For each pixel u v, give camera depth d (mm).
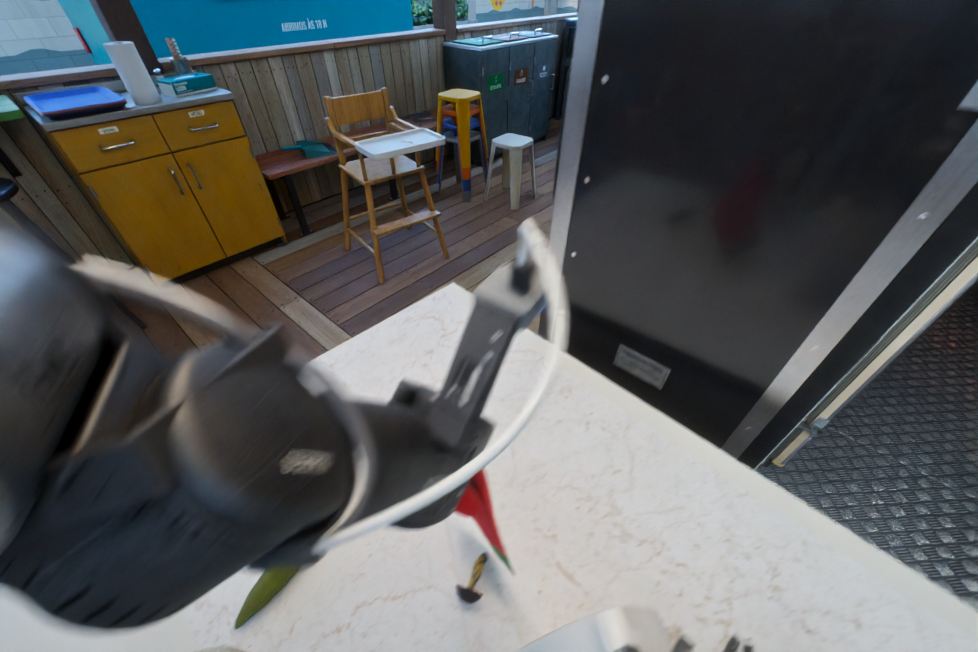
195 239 2236
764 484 626
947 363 1887
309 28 4292
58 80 1882
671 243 645
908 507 1381
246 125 2550
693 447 674
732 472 640
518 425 129
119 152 1841
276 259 2537
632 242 691
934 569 1239
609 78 579
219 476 98
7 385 77
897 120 414
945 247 437
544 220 2937
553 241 803
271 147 2718
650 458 657
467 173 3012
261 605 490
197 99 1953
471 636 482
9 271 87
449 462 237
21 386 80
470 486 380
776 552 552
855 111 431
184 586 111
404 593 514
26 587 101
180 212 2125
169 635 482
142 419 101
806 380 612
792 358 609
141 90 1818
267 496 106
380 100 2150
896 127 417
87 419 96
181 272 2260
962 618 498
